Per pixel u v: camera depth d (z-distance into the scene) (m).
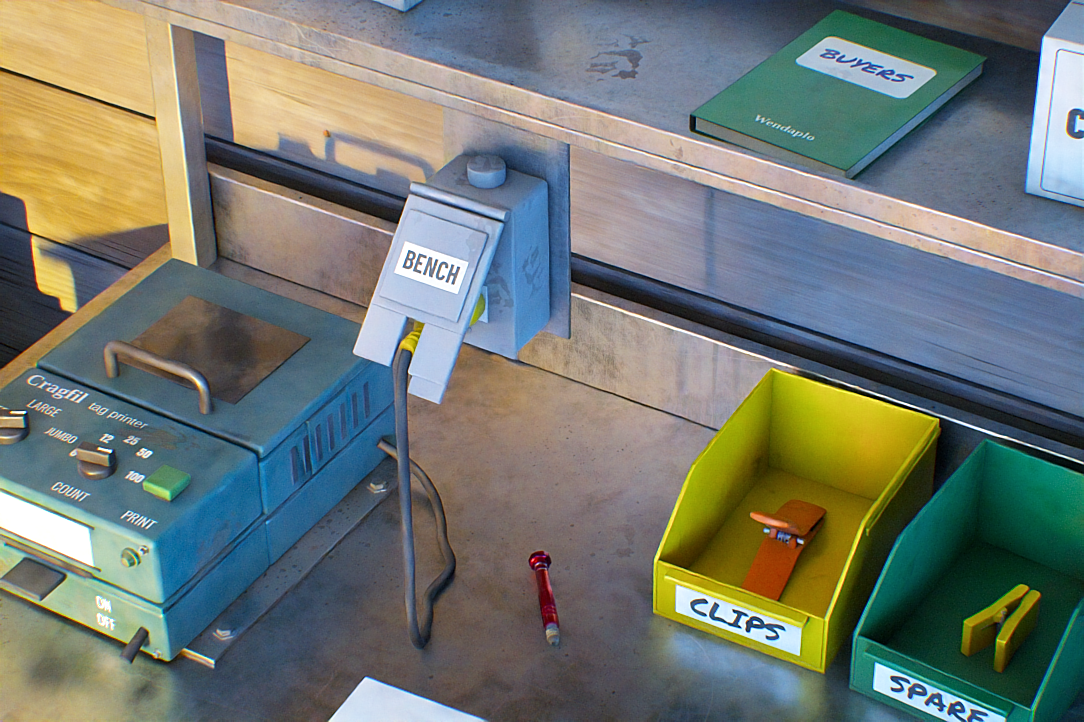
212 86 2.226
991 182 1.562
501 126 1.679
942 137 1.607
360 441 1.969
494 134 1.686
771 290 2.000
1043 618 1.850
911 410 1.901
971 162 1.582
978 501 1.901
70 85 2.328
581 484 1.993
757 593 1.868
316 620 1.865
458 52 1.708
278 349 1.944
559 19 1.745
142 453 1.840
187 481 1.793
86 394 1.901
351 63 1.698
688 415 2.055
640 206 2.028
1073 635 1.724
